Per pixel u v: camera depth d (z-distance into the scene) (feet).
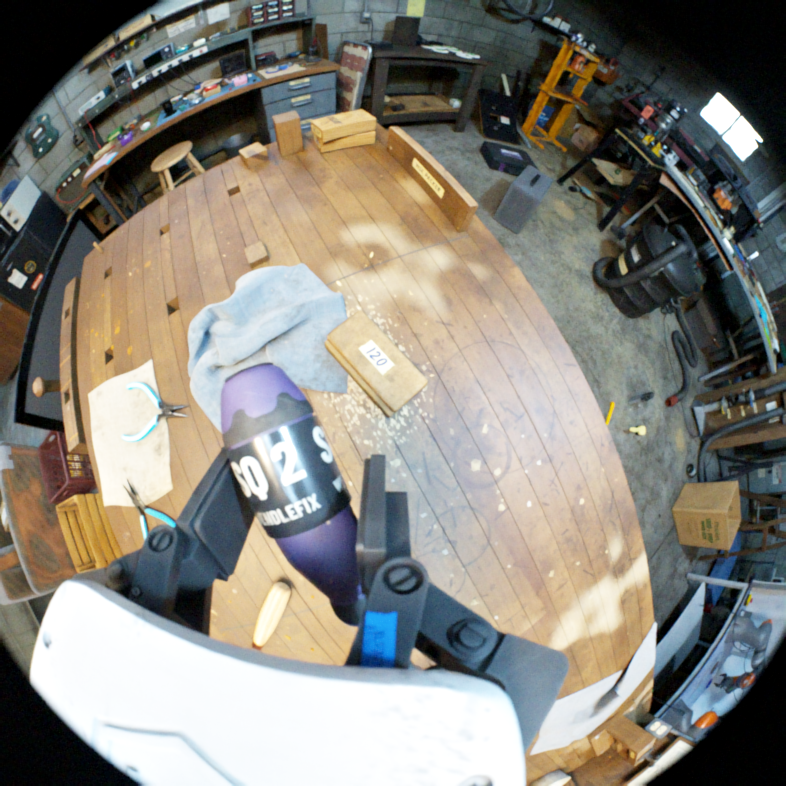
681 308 5.534
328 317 1.160
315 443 0.292
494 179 5.343
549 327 1.291
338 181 1.352
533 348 1.256
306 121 3.722
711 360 5.419
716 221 2.303
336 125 1.205
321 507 0.274
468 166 5.350
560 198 5.550
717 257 4.898
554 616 1.019
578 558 1.088
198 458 1.017
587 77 3.202
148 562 0.164
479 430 1.156
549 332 1.285
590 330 4.746
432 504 1.082
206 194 1.273
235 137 4.040
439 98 5.068
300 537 0.269
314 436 0.295
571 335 4.657
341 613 0.291
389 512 0.276
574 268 5.026
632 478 4.279
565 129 6.301
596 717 0.693
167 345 1.086
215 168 1.327
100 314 1.064
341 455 1.085
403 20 2.174
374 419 1.123
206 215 1.240
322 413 1.107
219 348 1.001
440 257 1.298
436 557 1.042
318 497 0.275
